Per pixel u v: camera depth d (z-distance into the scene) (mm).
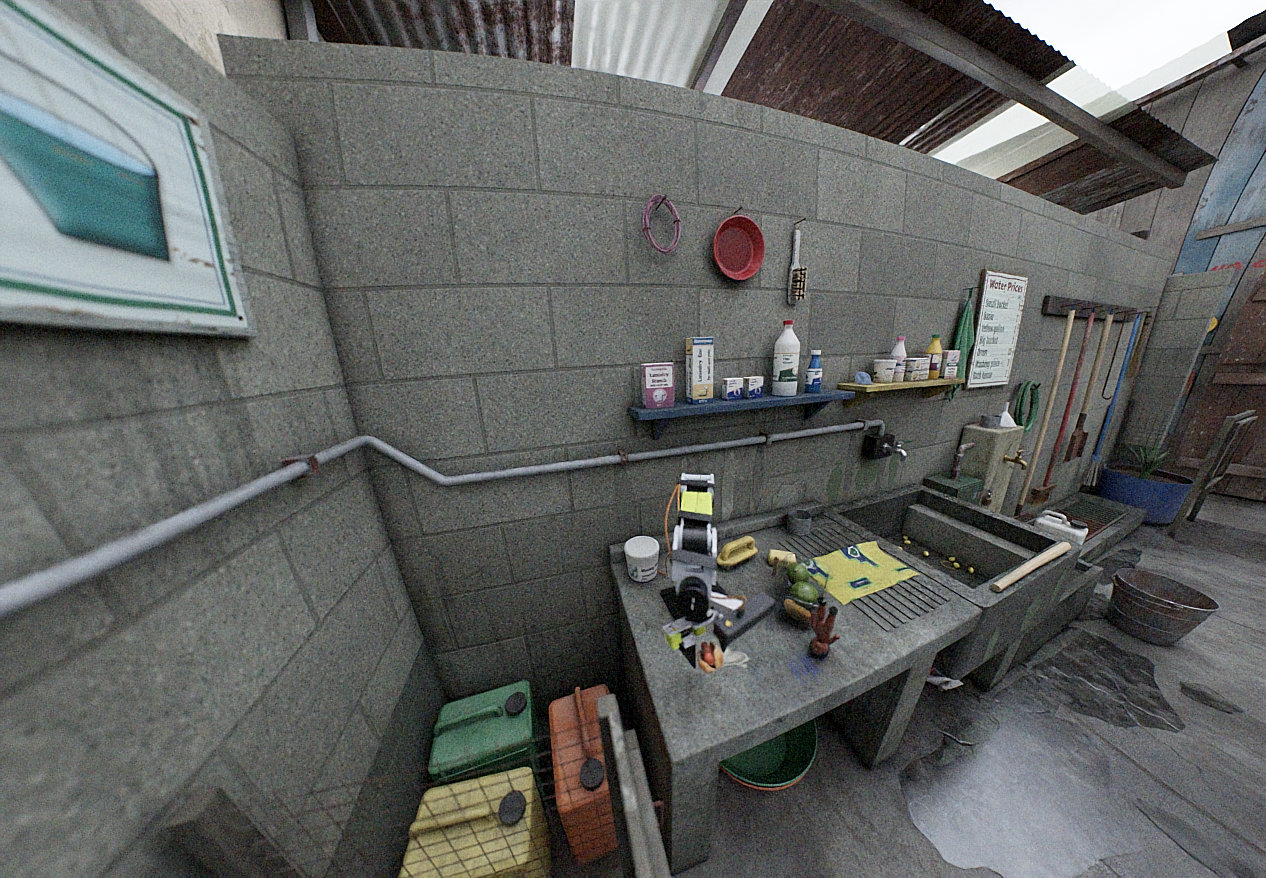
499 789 701
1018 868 665
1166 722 903
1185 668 1054
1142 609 1171
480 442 868
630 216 834
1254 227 2063
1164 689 995
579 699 884
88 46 283
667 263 892
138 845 268
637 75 1270
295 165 598
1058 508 2085
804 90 1361
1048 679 1105
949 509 1297
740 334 1013
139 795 273
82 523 265
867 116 1518
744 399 979
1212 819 717
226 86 440
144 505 318
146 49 340
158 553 325
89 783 247
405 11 919
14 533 228
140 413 324
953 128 1561
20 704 223
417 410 803
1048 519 1413
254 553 454
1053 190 2110
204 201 393
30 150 245
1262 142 2027
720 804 891
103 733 258
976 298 1310
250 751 384
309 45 559
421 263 727
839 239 1032
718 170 866
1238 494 2176
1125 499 2055
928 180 1082
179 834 278
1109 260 1628
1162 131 1517
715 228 906
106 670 266
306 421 602
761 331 1032
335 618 606
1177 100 2276
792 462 1210
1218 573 1483
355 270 691
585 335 878
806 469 1241
